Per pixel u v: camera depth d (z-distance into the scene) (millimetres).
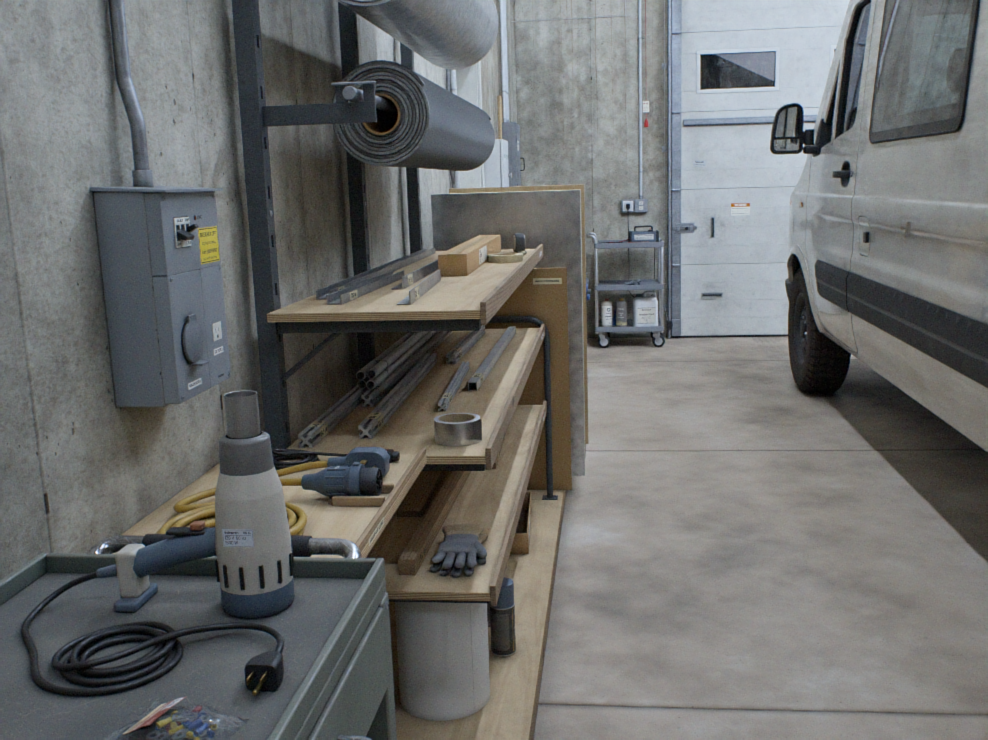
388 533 2390
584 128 7856
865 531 3574
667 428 5144
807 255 5478
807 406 5527
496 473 2857
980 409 2997
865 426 5051
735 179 7732
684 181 7778
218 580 1052
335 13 2710
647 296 7696
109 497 1459
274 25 2209
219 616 1051
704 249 7866
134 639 993
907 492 3991
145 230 1418
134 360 1459
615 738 2301
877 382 6096
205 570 1165
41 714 859
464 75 5672
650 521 3757
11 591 1119
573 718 2393
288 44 2306
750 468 4393
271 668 884
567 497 4075
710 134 7685
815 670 2584
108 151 1465
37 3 1281
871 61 4272
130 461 1525
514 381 2691
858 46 4700
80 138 1387
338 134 2161
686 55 7589
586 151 7890
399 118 2131
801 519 3722
